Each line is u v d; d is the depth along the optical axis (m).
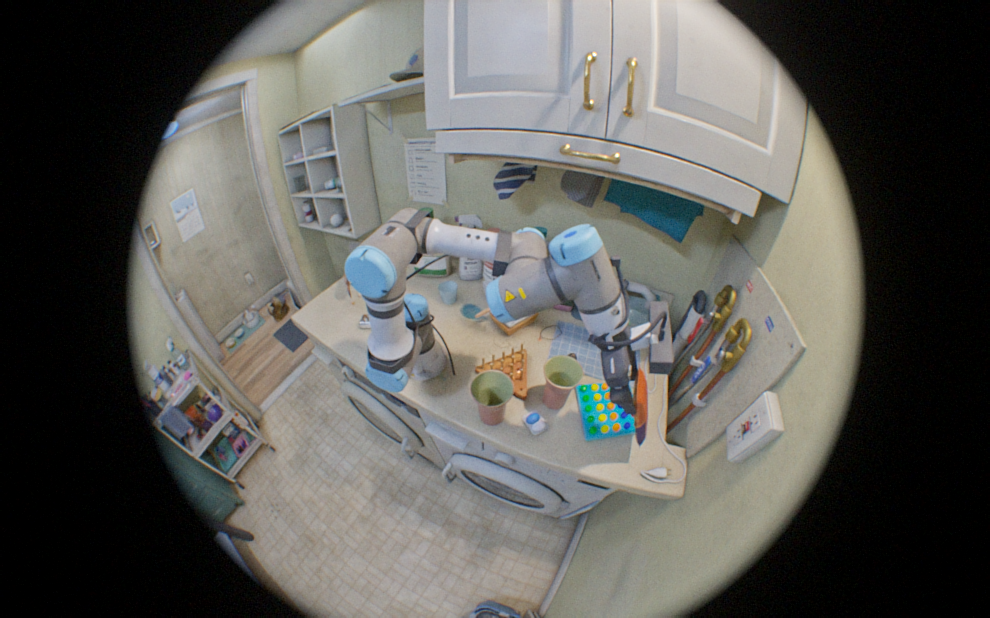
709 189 0.343
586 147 0.414
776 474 0.159
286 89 0.870
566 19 0.277
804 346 0.193
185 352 0.716
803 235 0.222
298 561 0.615
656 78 0.285
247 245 1.906
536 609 0.602
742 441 0.252
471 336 0.779
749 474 0.218
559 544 0.886
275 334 1.928
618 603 0.280
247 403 1.163
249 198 1.764
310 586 0.516
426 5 0.317
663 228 0.584
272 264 2.268
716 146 0.296
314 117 0.818
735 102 0.228
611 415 0.537
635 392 0.382
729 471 0.274
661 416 0.540
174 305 0.656
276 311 2.036
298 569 0.574
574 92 0.362
